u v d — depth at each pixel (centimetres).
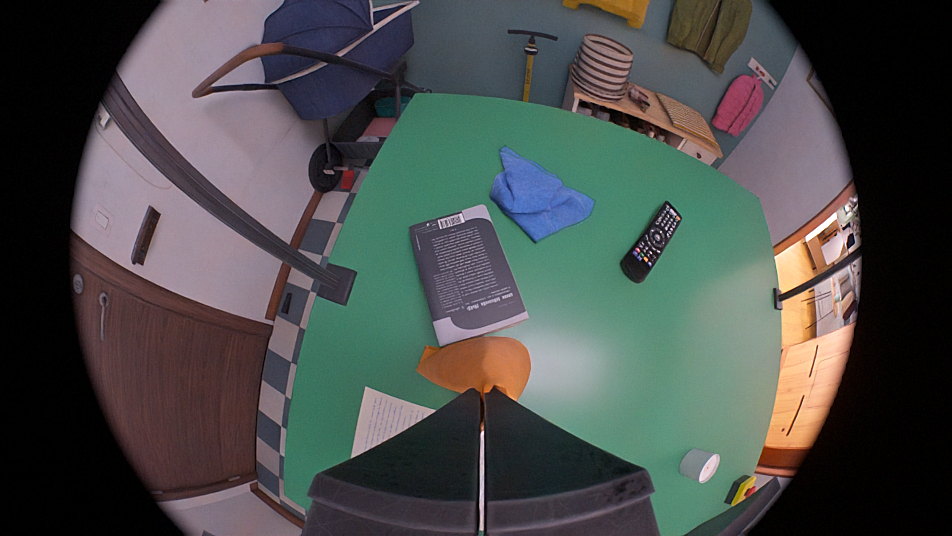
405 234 41.5
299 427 29.7
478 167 45.8
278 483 72.7
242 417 77.9
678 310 33.2
